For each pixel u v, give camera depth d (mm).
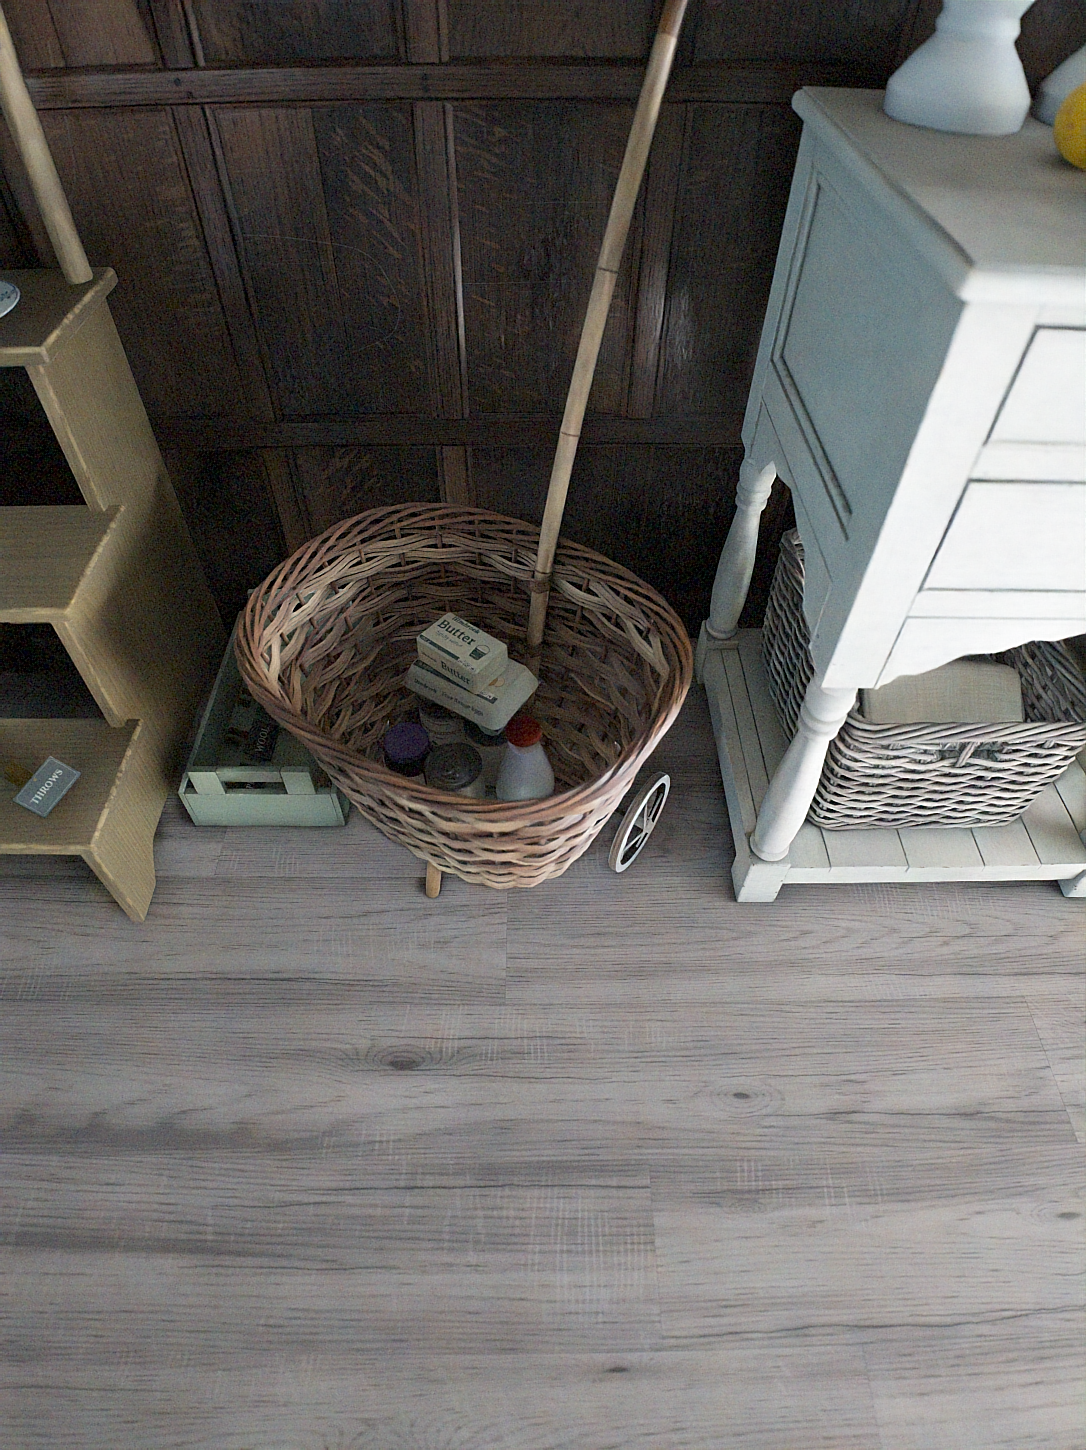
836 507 809
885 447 683
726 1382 822
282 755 1337
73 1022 1056
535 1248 902
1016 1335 847
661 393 1187
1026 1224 918
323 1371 823
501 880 1009
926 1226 917
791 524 1351
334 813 1236
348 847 1239
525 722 997
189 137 923
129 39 858
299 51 872
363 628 1131
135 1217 911
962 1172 955
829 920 1171
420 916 1167
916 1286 878
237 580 1441
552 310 1098
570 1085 1019
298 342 1123
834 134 736
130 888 1110
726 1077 1027
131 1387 808
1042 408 609
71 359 952
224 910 1167
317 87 890
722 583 1307
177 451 1240
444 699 1069
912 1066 1037
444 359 1135
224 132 929
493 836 874
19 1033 1044
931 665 822
